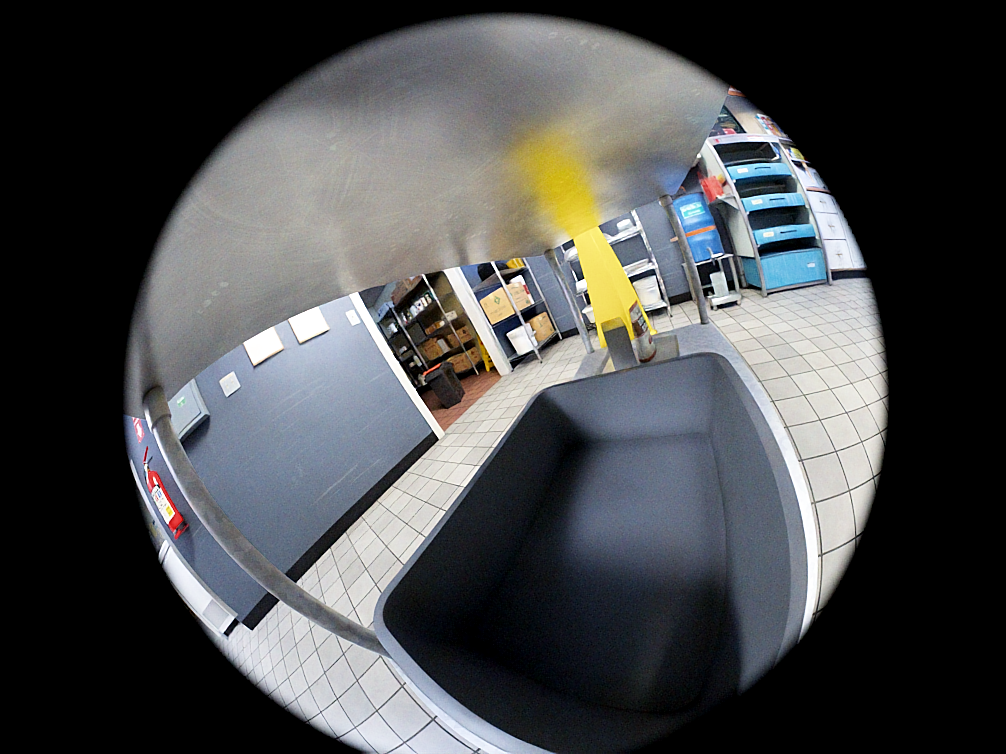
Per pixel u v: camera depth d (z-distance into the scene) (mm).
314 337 1209
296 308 279
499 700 85
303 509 1001
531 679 144
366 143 101
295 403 1084
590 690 111
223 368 732
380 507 1269
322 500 1106
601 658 144
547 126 161
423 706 220
